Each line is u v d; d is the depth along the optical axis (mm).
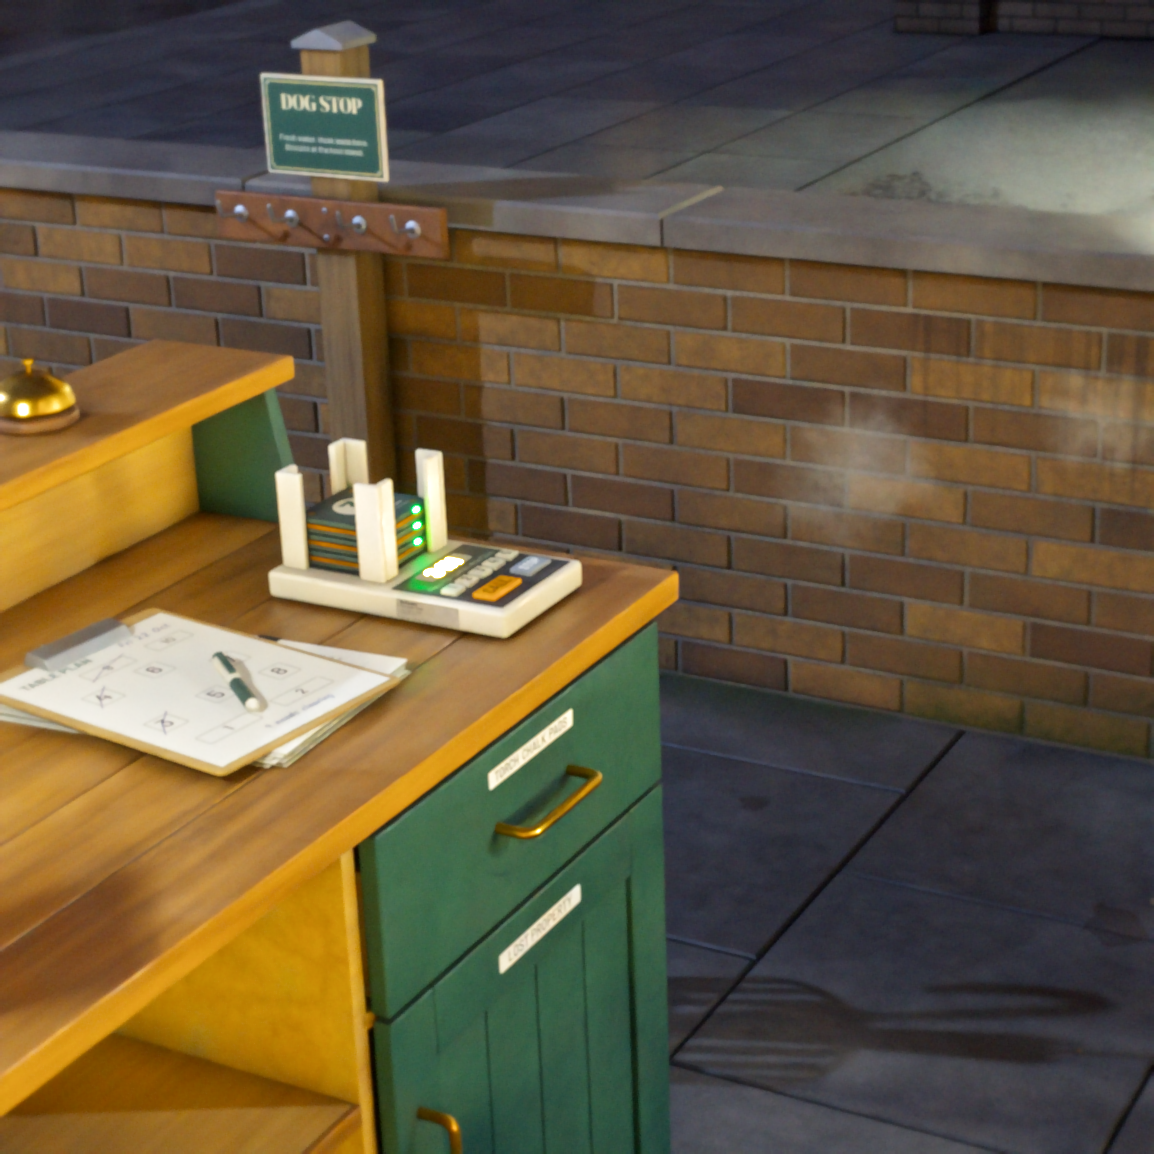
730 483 4295
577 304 4320
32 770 1992
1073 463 3956
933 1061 3240
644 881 2404
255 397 2497
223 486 2560
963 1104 3142
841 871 3755
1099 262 3789
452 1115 2133
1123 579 3982
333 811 1901
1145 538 3939
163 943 1714
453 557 2336
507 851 2137
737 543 4326
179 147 4890
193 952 1732
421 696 2104
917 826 3882
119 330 4872
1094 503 3966
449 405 4535
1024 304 3902
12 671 2155
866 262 3985
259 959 2017
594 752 2262
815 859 3788
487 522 4584
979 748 4145
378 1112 2400
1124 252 3778
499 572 2295
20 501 2167
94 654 2181
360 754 1998
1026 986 3410
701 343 4222
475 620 2219
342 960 1969
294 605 2318
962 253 3897
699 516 4345
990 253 3873
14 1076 1573
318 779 1956
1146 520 3928
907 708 4269
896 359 4049
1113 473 3928
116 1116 2014
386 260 4497
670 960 3515
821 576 4263
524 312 4386
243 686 2072
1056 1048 3258
